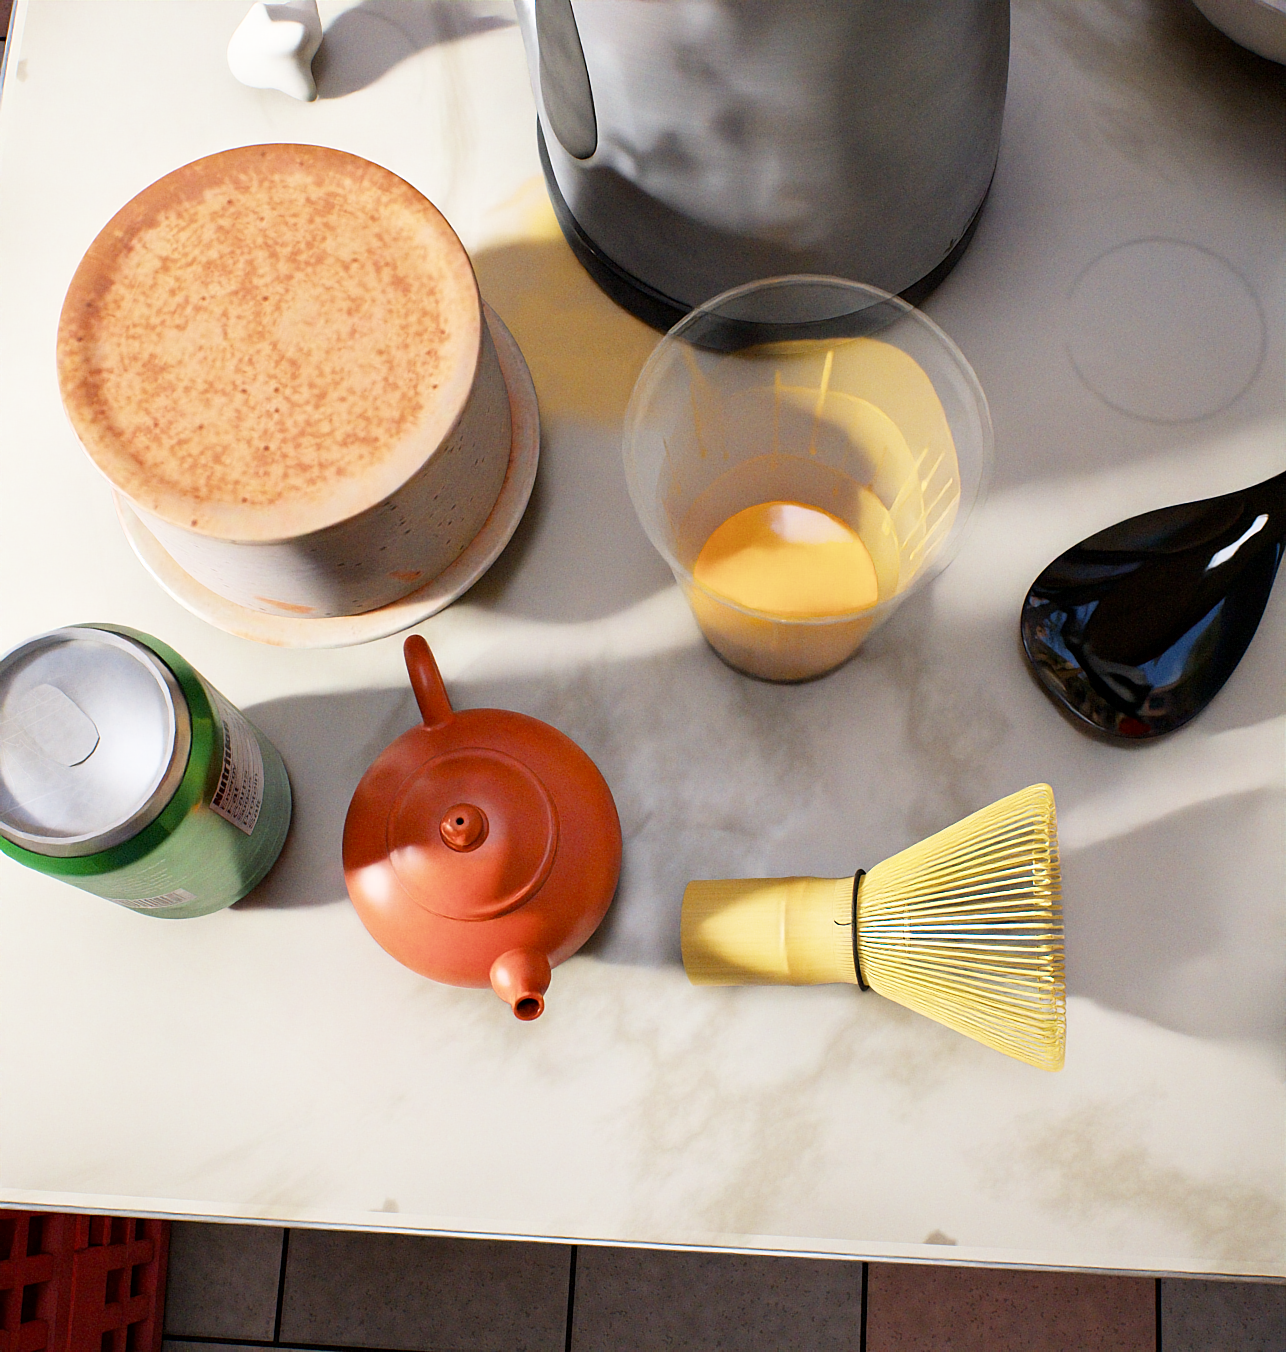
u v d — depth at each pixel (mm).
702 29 450
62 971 544
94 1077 536
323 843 552
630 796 553
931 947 531
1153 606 561
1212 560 562
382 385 479
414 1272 1227
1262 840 544
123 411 479
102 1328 1089
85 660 450
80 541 578
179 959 544
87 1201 527
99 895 489
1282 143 602
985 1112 526
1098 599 560
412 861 484
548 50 506
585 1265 1225
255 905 547
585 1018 536
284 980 541
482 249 600
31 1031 540
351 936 544
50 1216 1027
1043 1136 524
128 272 489
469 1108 531
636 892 545
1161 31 613
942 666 560
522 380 556
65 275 602
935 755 553
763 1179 523
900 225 526
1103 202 598
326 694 563
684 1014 536
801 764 554
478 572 541
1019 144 604
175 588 542
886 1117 527
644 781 554
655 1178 524
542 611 568
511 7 622
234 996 541
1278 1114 524
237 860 506
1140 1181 520
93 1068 537
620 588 569
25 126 616
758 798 551
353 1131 530
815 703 558
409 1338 1216
